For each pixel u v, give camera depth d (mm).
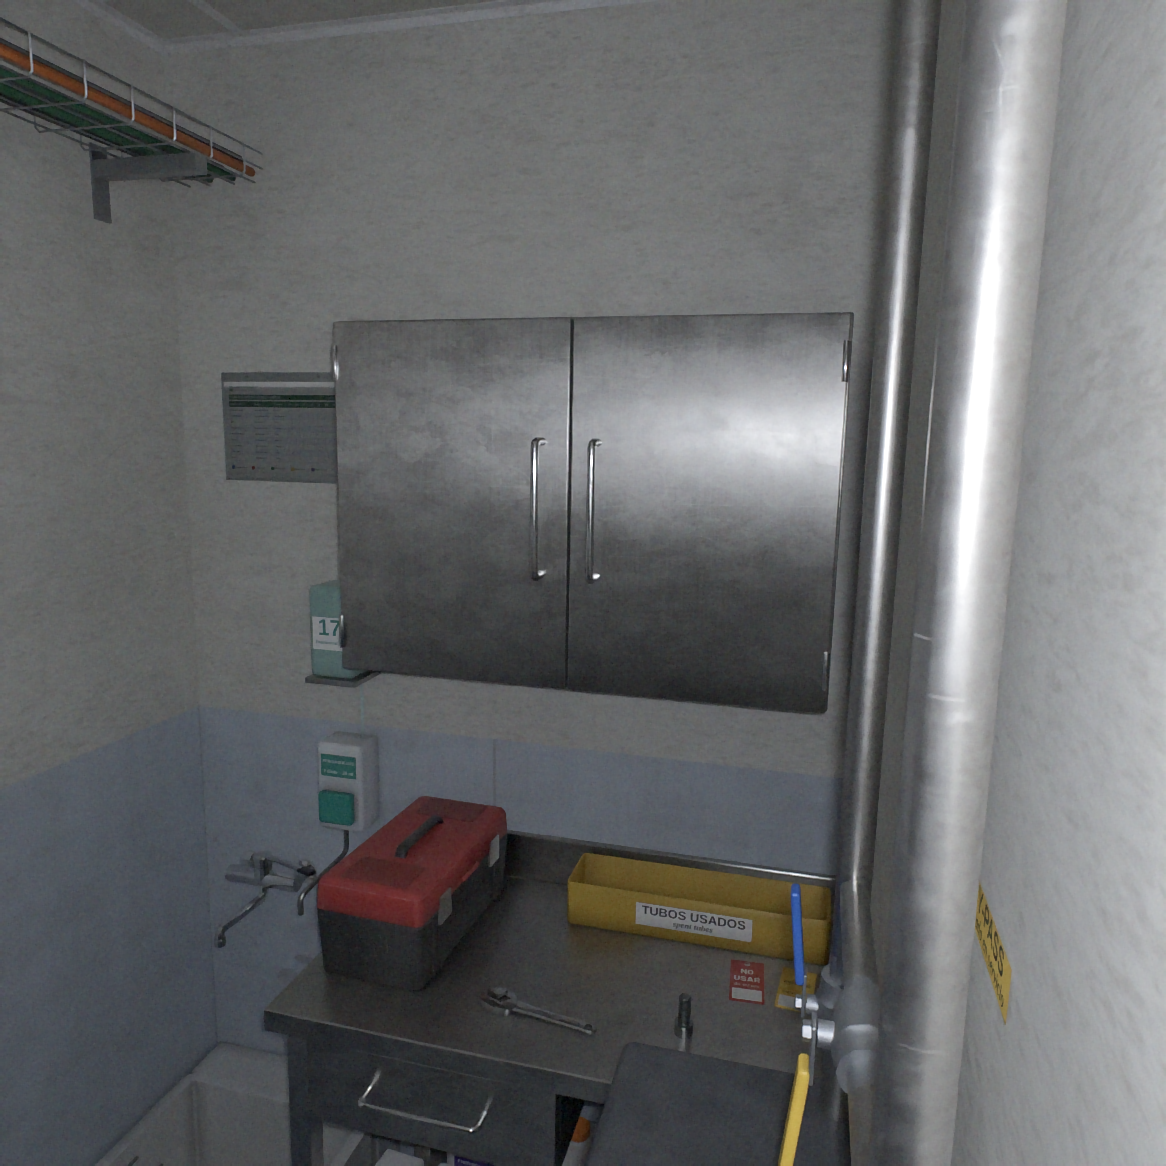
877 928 1103
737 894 1753
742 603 1385
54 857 1702
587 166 1655
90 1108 1830
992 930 471
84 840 1771
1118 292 334
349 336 1491
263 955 2145
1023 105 246
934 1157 302
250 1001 2178
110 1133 1889
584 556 1441
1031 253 254
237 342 1906
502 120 1683
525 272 1717
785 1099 735
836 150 1539
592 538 1387
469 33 1674
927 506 276
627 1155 675
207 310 1913
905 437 627
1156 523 283
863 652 652
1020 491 475
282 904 2107
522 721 1867
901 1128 303
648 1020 1441
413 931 1477
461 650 1526
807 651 1370
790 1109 524
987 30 247
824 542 1338
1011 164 249
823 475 1323
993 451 262
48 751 1673
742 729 1744
